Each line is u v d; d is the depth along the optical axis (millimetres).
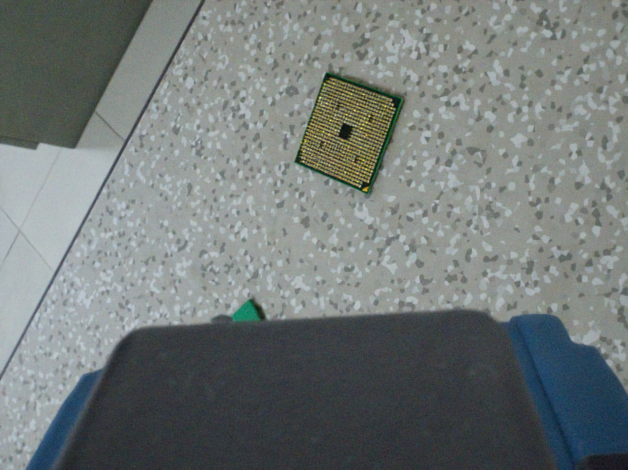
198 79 379
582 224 285
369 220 328
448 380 62
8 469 427
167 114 388
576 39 290
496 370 63
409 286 317
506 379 62
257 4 365
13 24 1550
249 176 360
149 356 68
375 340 68
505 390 60
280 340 69
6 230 1916
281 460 54
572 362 121
